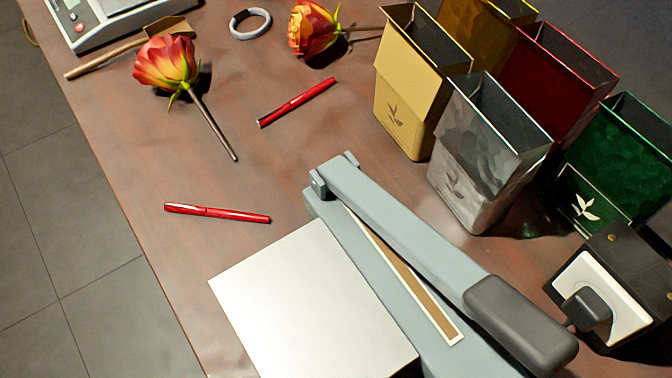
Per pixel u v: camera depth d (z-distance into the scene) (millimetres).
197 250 644
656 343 585
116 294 1512
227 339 589
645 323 474
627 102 557
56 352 1429
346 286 563
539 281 622
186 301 611
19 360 1419
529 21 615
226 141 728
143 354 1426
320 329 539
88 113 754
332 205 617
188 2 845
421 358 531
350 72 792
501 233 655
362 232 599
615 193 564
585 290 510
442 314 546
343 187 565
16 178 1714
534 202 677
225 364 575
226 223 663
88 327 1464
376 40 826
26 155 1761
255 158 713
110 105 761
